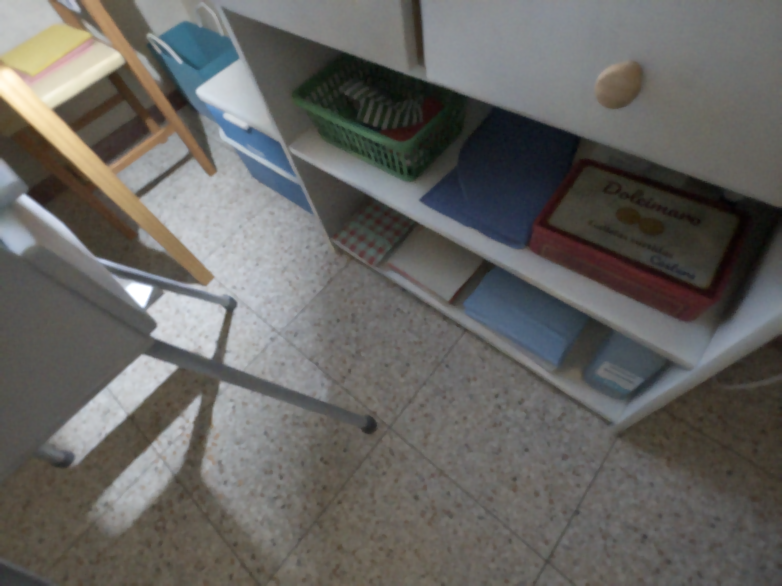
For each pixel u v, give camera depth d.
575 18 0.302
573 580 0.754
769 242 0.572
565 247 0.592
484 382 0.963
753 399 0.864
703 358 0.528
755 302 0.471
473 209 0.692
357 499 0.874
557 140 0.744
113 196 0.899
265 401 1.016
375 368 1.019
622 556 0.762
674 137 0.318
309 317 1.121
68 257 0.414
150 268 1.296
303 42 0.784
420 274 1.001
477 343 1.014
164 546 0.880
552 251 0.619
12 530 0.943
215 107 1.172
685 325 0.563
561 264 0.629
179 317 1.183
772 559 0.730
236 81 1.157
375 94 0.799
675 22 0.265
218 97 1.128
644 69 0.297
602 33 0.298
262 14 0.553
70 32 1.125
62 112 1.444
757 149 0.287
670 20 0.266
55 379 0.430
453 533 0.818
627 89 0.288
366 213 1.147
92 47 1.107
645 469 0.827
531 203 0.682
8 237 0.369
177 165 1.542
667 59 0.283
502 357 0.987
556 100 0.361
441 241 1.039
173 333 1.158
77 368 0.443
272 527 0.870
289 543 0.850
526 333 0.864
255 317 1.146
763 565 0.727
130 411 1.054
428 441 0.913
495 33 0.352
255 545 0.857
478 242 0.682
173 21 1.563
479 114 0.845
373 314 1.098
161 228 1.024
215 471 0.946
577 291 0.612
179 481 0.946
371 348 1.048
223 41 1.473
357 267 1.184
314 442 0.948
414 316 1.077
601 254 0.565
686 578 0.733
